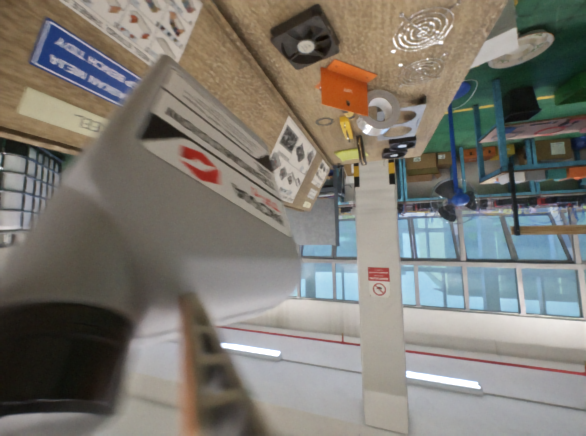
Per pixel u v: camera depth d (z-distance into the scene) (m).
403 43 0.585
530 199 3.339
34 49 0.298
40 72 0.311
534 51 1.714
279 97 0.753
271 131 0.826
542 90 2.219
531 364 3.521
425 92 0.794
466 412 2.619
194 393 0.059
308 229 2.367
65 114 0.349
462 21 0.526
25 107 0.312
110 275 0.077
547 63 1.856
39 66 0.308
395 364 2.074
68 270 0.071
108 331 0.069
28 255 0.072
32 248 0.074
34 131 0.330
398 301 2.105
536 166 1.892
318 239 2.326
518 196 3.405
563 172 1.838
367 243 2.228
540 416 2.545
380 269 2.172
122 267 0.082
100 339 0.067
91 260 0.076
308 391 2.578
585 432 2.337
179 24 0.428
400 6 0.488
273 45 0.584
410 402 2.786
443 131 3.105
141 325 0.086
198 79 0.507
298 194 1.320
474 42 0.585
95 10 0.329
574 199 3.210
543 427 2.404
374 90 0.770
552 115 2.715
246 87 0.636
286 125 0.893
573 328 3.561
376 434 2.077
